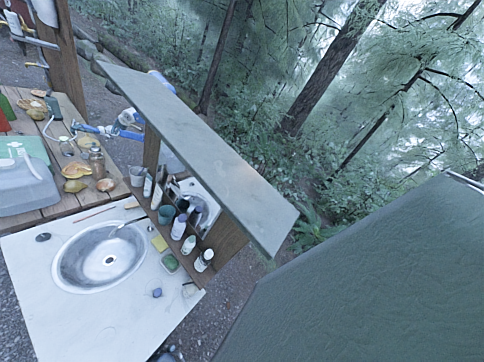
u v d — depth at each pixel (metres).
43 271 0.622
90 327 0.582
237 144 4.066
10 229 0.710
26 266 0.611
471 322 0.329
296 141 7.080
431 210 0.629
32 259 0.630
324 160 6.899
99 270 0.787
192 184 0.599
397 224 0.722
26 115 1.117
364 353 0.440
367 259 0.709
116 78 0.460
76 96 1.404
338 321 0.584
